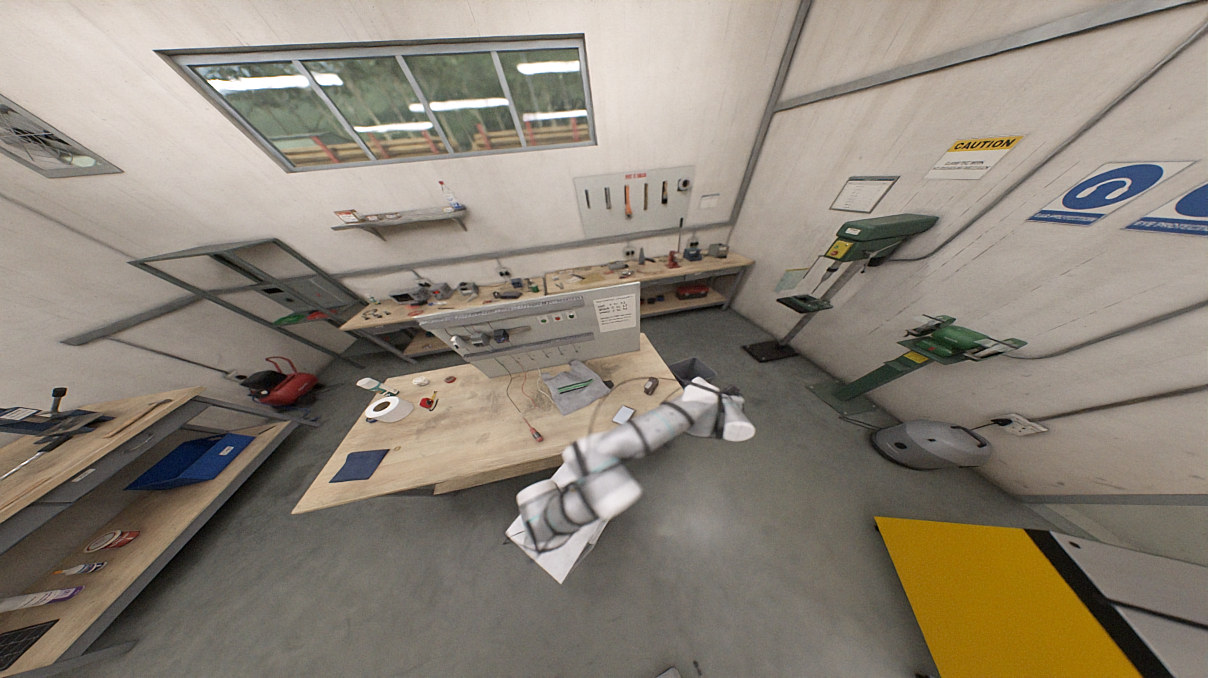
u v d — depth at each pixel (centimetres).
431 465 98.0
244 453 173.9
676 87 168.1
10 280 140.5
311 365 275.0
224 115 138.8
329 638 111.7
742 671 95.6
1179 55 72.8
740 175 227.5
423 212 197.8
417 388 136.2
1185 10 70.6
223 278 207.8
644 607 111.5
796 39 159.4
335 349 300.0
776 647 99.5
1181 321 83.3
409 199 189.1
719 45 156.0
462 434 108.9
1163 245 82.3
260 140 152.4
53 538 130.4
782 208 209.5
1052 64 89.8
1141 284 87.3
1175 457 91.1
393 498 160.0
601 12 136.1
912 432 137.0
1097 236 91.8
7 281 139.6
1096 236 92.0
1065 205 95.5
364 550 138.1
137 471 158.5
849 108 147.5
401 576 127.5
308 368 271.2
